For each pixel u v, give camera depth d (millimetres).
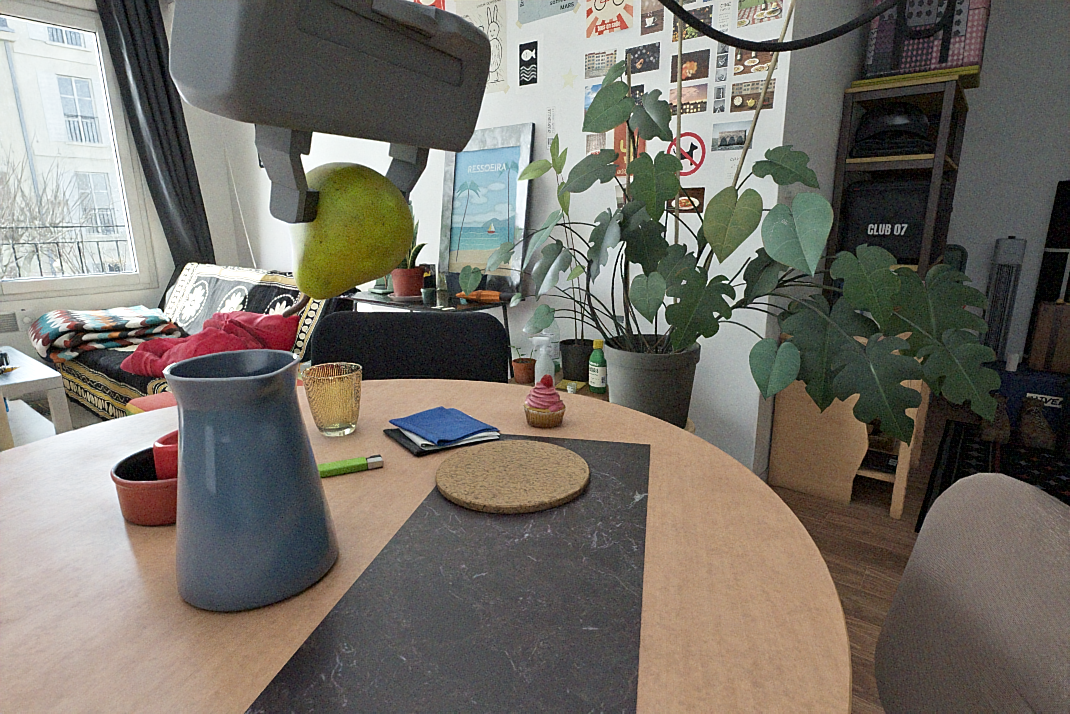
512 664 414
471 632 446
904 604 583
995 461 2493
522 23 2362
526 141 2428
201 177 4009
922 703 539
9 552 561
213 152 4047
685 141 2039
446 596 489
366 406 989
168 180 3700
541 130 2406
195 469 458
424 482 703
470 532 588
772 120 1852
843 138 2442
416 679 401
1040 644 430
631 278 2277
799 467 2219
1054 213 3007
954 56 2215
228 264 4233
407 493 675
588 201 2331
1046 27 2985
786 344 1367
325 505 529
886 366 1190
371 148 3100
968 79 2253
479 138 2591
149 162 3690
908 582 583
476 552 553
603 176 1693
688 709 376
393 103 307
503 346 1344
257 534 467
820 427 2143
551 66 2317
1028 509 473
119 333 3066
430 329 1388
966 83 2322
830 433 2125
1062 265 3000
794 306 1402
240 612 473
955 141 2887
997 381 1172
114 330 3098
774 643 434
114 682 402
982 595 492
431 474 725
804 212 1327
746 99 1887
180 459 468
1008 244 3081
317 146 3399
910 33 2277
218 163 4082
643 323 2283
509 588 499
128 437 857
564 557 544
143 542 577
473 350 1360
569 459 738
